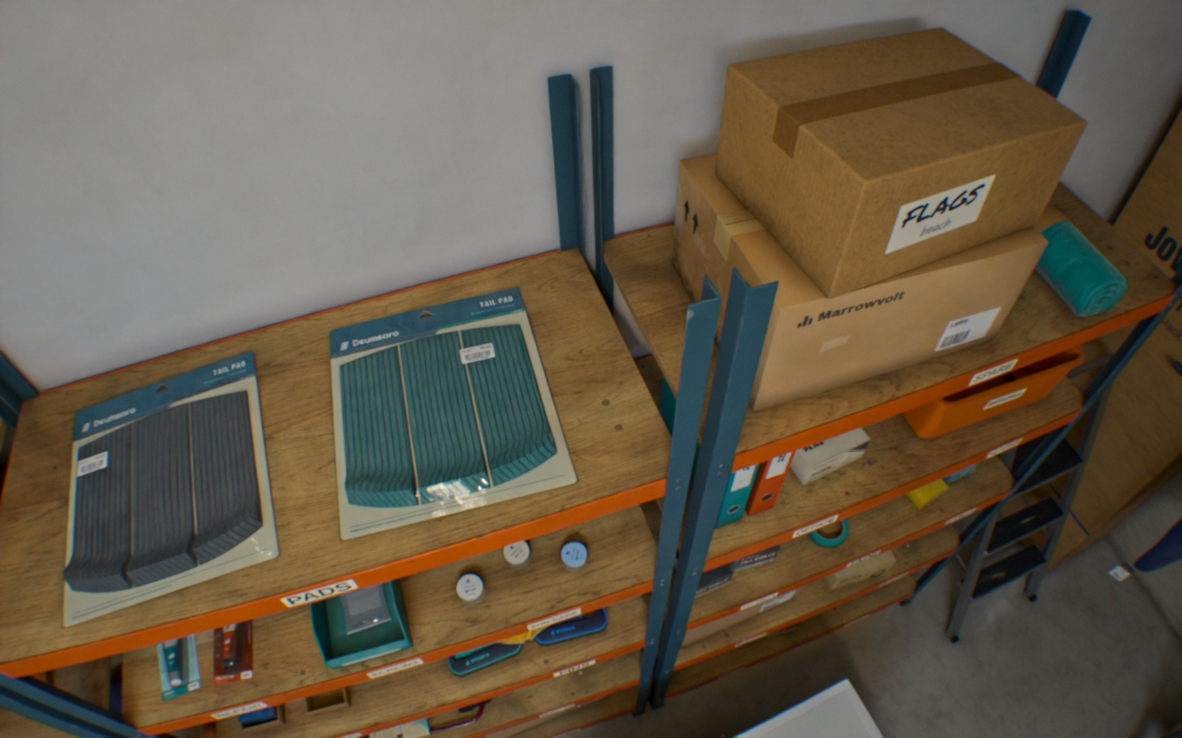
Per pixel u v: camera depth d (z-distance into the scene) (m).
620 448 0.958
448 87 0.941
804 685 2.237
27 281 0.909
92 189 0.852
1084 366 1.765
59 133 0.779
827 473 1.339
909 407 1.028
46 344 1.000
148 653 1.129
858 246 0.768
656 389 1.496
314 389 1.042
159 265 0.981
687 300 1.139
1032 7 1.151
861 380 1.020
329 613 1.183
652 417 0.990
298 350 1.096
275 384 1.051
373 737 1.682
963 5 1.104
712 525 1.107
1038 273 1.155
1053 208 1.137
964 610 2.216
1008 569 2.228
